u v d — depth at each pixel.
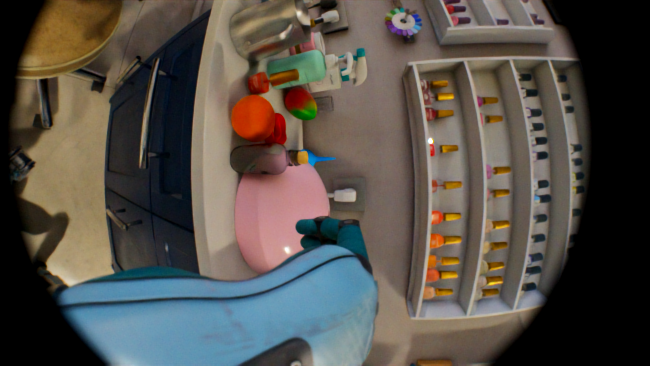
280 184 0.213
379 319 0.347
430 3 0.351
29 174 0.221
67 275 0.259
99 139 0.449
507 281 0.214
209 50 0.185
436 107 0.350
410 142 0.380
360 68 0.322
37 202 0.232
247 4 0.246
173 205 0.207
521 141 0.233
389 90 0.409
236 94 0.224
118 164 0.357
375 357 0.324
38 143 0.252
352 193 0.379
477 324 0.235
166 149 0.236
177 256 0.210
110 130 0.421
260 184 0.207
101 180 0.446
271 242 0.187
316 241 0.106
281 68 0.293
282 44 0.217
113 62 0.483
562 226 0.159
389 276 0.360
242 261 0.204
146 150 0.183
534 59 0.205
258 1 0.280
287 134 0.379
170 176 0.225
